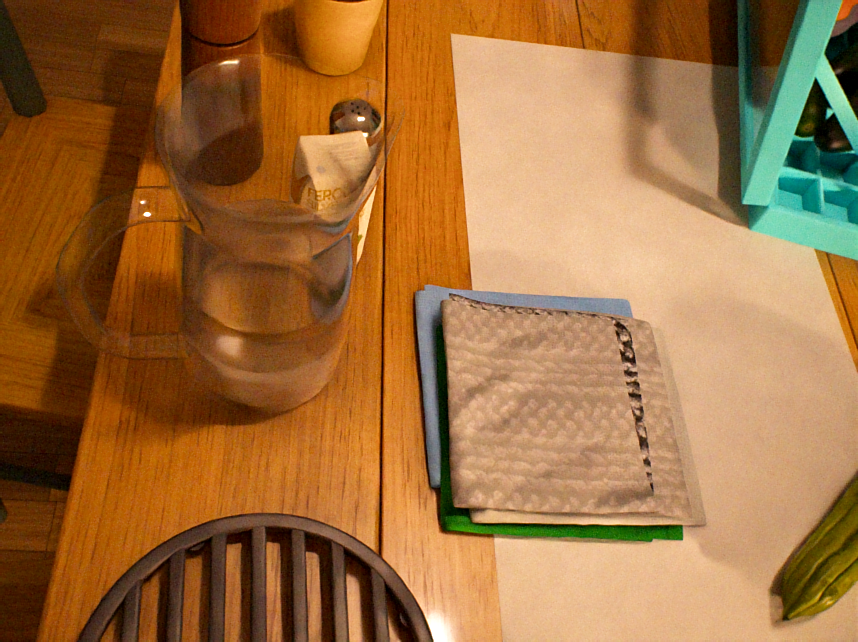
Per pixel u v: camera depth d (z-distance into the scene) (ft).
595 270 1.961
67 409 2.582
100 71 5.289
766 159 1.915
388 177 2.002
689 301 1.961
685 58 2.435
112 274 2.863
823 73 1.725
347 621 1.401
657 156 2.199
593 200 2.077
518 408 1.668
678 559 1.621
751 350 1.918
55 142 3.102
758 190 1.997
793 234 2.094
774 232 2.102
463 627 1.485
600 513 1.597
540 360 1.738
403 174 2.015
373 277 1.843
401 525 1.562
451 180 2.031
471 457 1.569
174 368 1.648
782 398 1.862
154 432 1.573
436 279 1.870
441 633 1.473
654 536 1.631
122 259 1.758
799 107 1.782
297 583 1.418
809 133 2.134
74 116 3.178
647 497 1.608
